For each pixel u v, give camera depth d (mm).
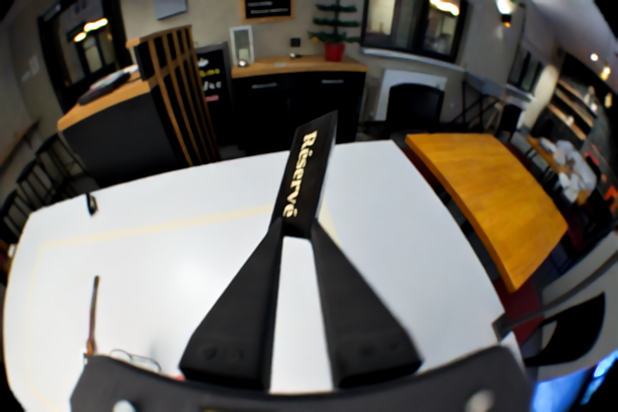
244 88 1344
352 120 1738
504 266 402
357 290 72
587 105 1146
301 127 202
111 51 1017
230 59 1465
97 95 427
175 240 478
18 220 764
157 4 877
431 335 331
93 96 422
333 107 1610
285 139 1753
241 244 481
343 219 533
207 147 1126
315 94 1496
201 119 1037
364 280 78
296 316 375
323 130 171
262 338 52
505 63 1708
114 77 471
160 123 569
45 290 291
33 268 318
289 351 329
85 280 362
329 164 184
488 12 1177
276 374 297
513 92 2105
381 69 1777
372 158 702
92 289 342
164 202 561
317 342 341
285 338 345
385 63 1730
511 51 1543
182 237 486
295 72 1335
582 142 1544
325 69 1333
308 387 281
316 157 165
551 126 1483
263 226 516
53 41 563
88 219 500
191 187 603
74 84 1016
